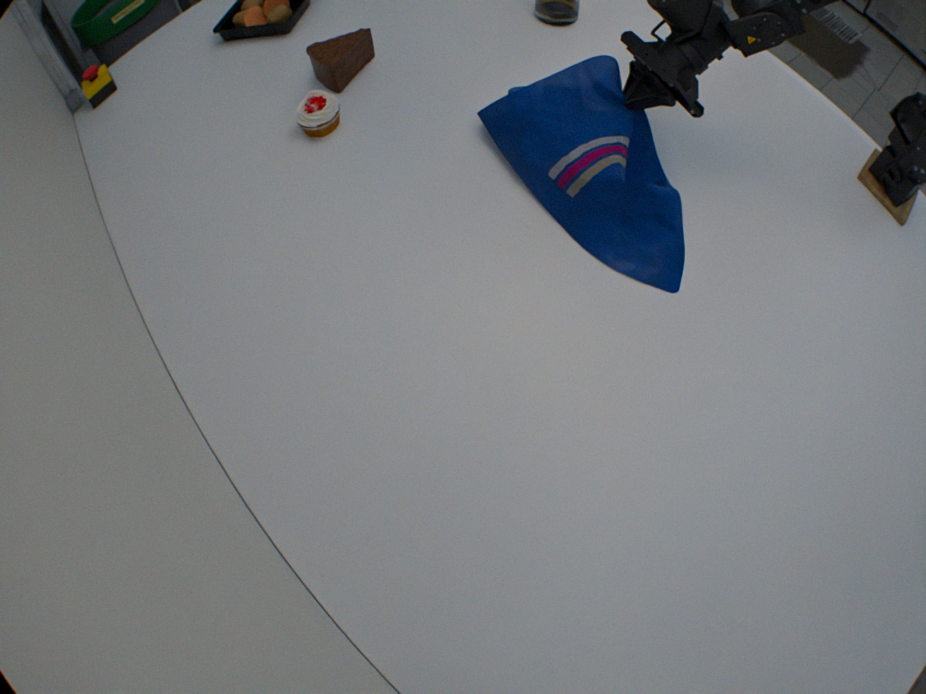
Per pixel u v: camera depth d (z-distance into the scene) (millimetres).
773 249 639
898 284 624
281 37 814
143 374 486
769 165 694
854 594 471
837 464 533
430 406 567
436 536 518
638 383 575
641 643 472
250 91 758
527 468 543
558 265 627
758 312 605
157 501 332
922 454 529
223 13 873
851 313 606
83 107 798
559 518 524
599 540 515
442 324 601
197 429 549
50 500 197
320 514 525
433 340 594
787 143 714
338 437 555
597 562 507
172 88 782
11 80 422
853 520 506
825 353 585
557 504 529
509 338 594
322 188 673
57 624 139
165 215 669
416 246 638
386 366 584
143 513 298
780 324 600
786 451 542
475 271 625
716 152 698
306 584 497
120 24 1176
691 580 495
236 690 234
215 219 661
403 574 504
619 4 840
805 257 636
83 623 158
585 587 497
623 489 534
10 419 197
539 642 477
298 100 741
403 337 596
